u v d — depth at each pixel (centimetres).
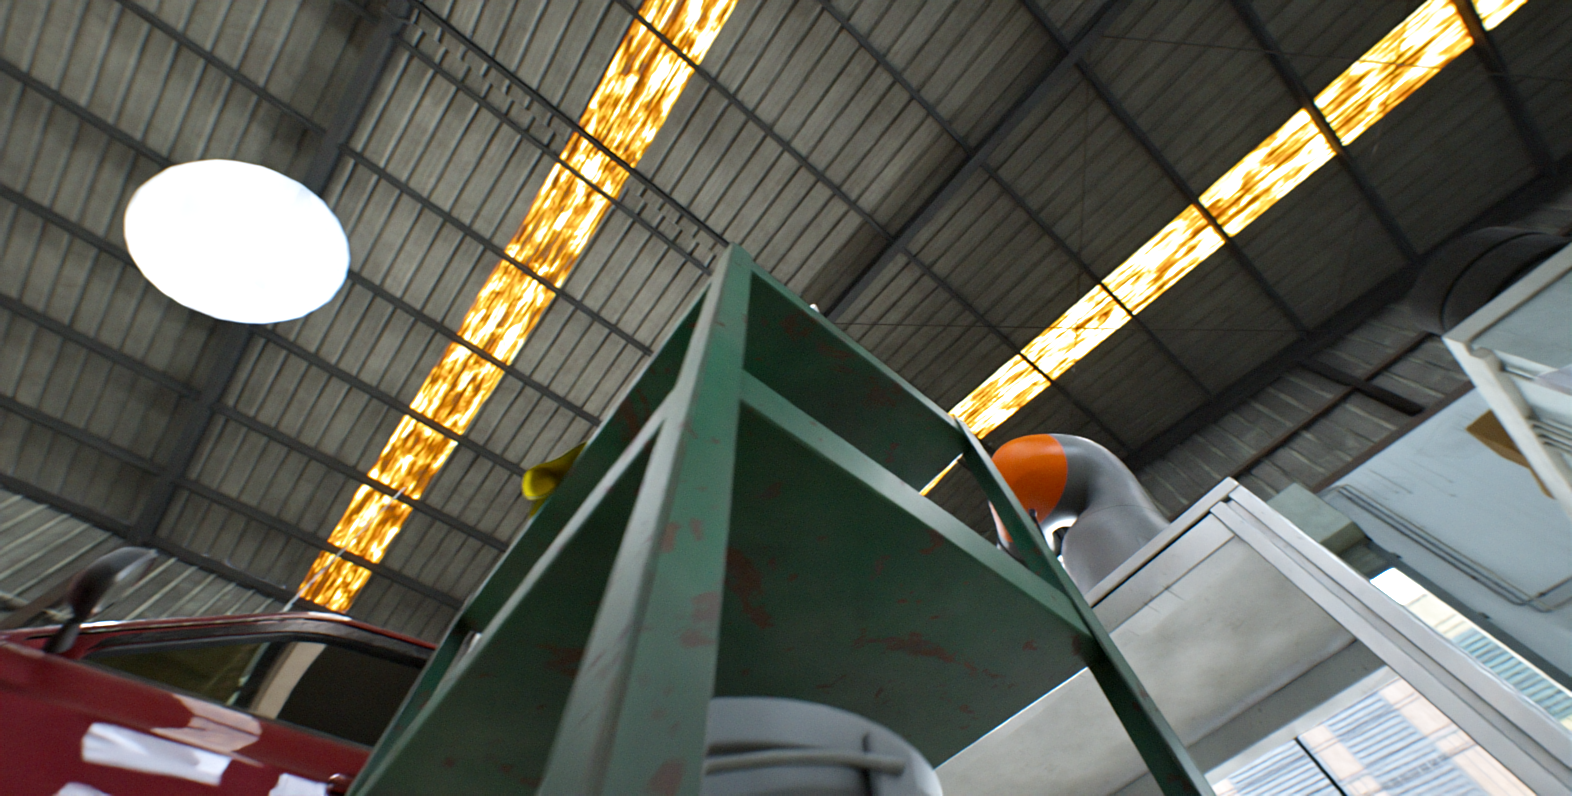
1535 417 283.7
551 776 13.3
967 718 47.7
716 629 17.2
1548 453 294.6
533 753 47.8
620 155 613.9
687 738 13.8
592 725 13.0
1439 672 39.8
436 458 733.2
